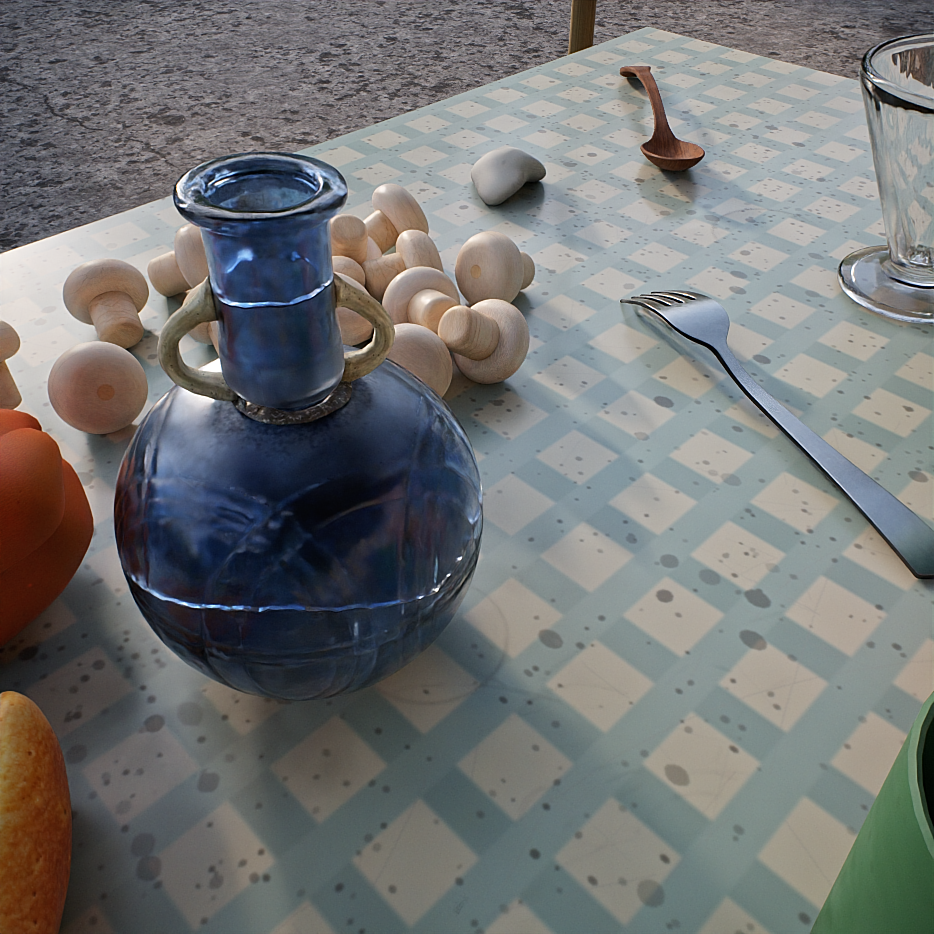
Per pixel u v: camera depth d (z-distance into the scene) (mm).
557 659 283
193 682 277
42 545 265
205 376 224
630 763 256
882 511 322
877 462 352
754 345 413
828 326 425
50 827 212
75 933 223
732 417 374
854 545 319
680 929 223
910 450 358
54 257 476
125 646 287
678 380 393
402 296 393
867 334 419
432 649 286
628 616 295
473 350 370
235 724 266
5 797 205
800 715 268
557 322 428
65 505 275
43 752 220
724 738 262
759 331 422
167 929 223
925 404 380
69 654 285
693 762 256
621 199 527
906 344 413
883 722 266
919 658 283
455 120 619
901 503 325
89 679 278
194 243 421
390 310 395
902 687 275
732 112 627
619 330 423
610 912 226
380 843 239
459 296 409
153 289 452
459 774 254
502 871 233
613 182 544
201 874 233
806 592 303
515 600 301
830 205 519
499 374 379
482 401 382
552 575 309
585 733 263
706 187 538
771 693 273
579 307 438
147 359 406
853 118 617
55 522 267
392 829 242
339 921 224
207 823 243
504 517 330
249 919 225
